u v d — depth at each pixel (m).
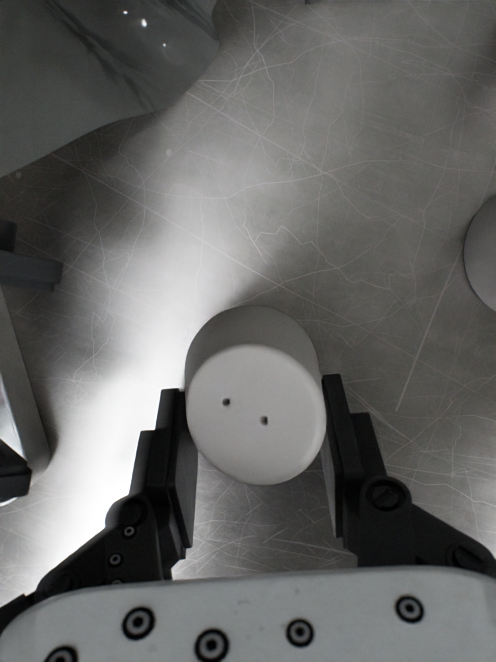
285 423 0.132
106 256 0.208
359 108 0.203
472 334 0.208
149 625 0.101
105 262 0.209
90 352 0.211
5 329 0.203
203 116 0.204
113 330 0.210
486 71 0.201
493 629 0.095
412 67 0.201
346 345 0.209
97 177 0.206
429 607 0.098
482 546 0.128
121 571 0.126
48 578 0.131
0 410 0.213
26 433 0.197
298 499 0.214
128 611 0.103
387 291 0.208
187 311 0.209
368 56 0.201
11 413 0.191
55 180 0.207
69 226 0.208
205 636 0.097
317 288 0.208
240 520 0.215
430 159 0.204
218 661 0.094
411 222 0.206
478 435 0.211
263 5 0.201
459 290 0.207
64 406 0.213
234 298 0.209
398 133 0.203
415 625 0.096
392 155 0.204
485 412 0.210
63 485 0.215
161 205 0.207
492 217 0.191
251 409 0.136
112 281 0.209
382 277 0.207
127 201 0.207
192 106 0.204
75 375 0.212
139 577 0.125
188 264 0.208
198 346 0.176
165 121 0.204
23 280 0.122
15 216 0.208
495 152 0.203
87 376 0.212
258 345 0.138
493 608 0.097
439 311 0.208
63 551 0.217
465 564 0.122
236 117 0.204
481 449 0.212
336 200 0.205
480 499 0.213
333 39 0.201
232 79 0.203
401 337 0.209
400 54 0.201
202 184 0.206
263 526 0.215
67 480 0.215
